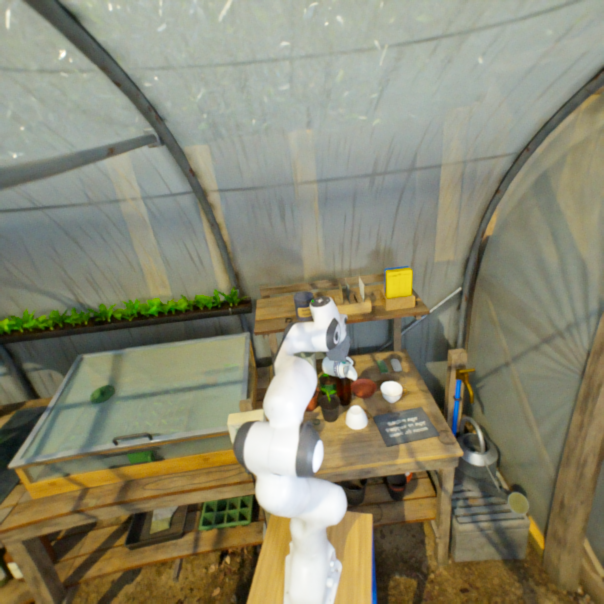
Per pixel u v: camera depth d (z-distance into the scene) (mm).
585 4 2379
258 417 1225
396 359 1946
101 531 1862
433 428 1551
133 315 1925
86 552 1795
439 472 1583
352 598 1212
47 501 1468
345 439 1551
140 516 1889
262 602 1228
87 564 1753
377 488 1887
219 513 1809
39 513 1434
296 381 939
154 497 1431
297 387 928
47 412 1558
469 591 1742
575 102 1222
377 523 1741
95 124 2917
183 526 1767
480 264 2104
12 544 1485
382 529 1977
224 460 1490
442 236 2126
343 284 1801
